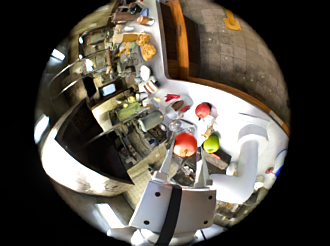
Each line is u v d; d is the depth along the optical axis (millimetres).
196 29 451
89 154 934
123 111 713
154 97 641
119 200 694
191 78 595
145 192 51
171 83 421
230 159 272
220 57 586
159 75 458
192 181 1232
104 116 2075
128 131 1792
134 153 1124
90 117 931
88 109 848
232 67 538
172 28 334
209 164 1059
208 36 465
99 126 1148
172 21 271
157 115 642
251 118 147
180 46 459
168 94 468
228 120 255
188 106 349
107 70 1162
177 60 582
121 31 334
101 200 355
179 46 465
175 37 415
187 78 626
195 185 82
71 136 523
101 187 392
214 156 324
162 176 73
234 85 654
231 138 255
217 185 104
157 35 260
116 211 351
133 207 739
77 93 818
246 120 170
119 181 566
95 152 1233
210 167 1007
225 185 86
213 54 633
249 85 450
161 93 542
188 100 353
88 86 2016
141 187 1203
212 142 301
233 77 608
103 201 368
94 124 1064
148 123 594
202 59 812
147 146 1525
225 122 272
